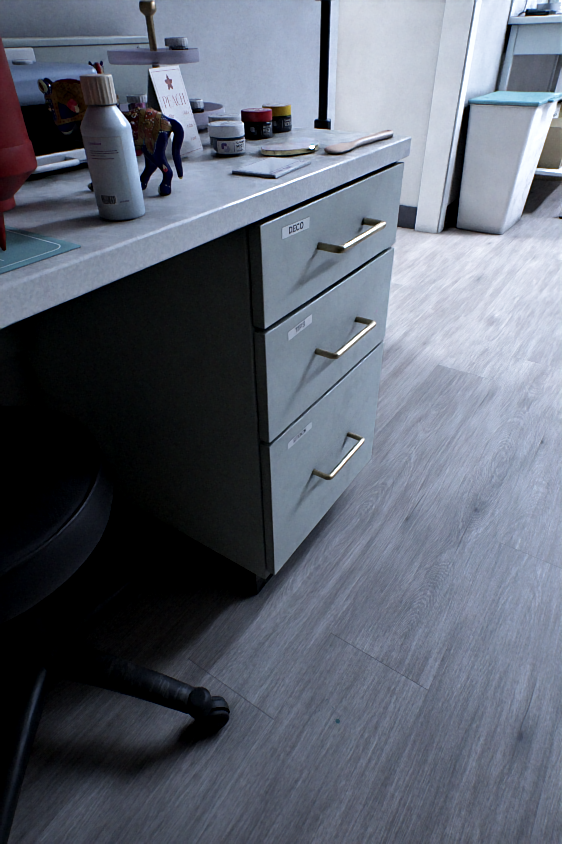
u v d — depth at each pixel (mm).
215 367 729
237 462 815
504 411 1527
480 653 942
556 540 1144
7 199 384
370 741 830
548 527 1174
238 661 937
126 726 854
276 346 683
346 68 2700
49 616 1017
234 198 533
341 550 1131
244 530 906
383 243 858
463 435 1441
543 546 1131
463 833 737
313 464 916
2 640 979
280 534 895
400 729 843
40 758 821
